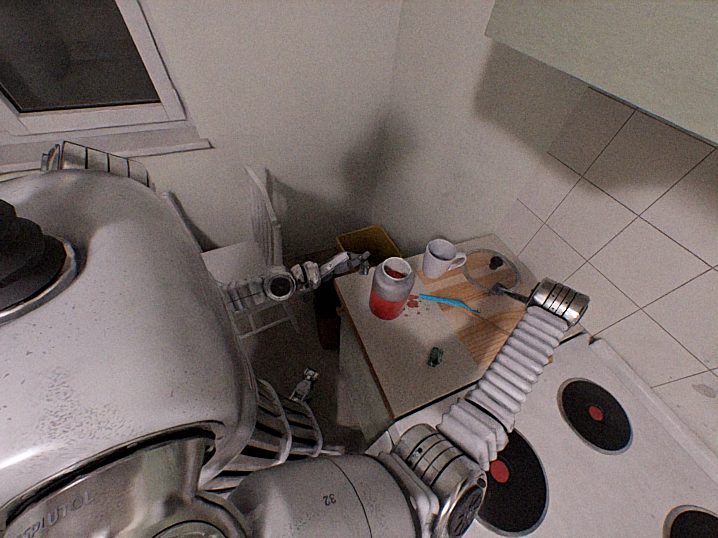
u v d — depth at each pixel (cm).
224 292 54.5
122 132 116.8
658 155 53.4
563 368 68.5
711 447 57.6
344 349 111.8
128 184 27.0
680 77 26.1
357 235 176.8
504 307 78.1
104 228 21.4
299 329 161.6
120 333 16.9
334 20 106.1
